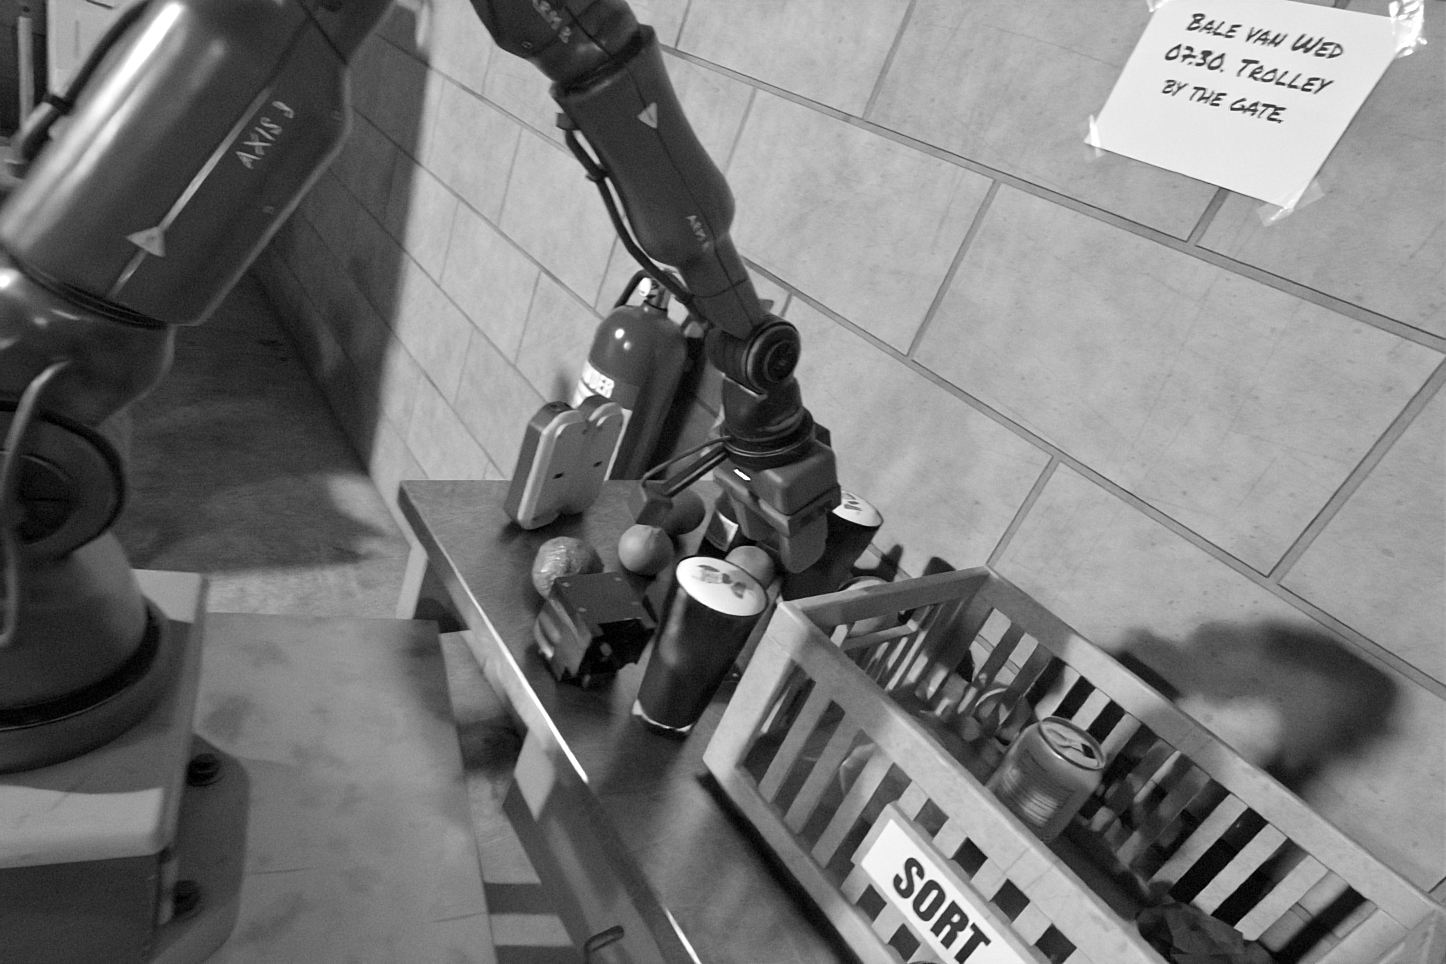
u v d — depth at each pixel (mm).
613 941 603
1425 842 636
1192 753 640
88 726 387
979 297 910
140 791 388
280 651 723
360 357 2437
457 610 921
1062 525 846
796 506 569
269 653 717
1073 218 829
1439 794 629
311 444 2439
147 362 341
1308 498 687
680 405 1310
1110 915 414
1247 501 720
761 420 545
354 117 2421
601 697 668
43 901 374
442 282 1983
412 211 2111
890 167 994
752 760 650
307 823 594
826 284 1075
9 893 364
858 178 1031
